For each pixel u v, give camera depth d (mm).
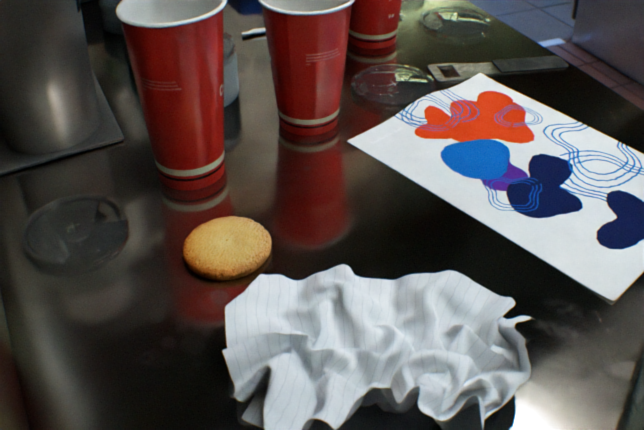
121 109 741
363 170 650
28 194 624
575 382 456
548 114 729
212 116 592
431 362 434
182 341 489
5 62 605
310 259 556
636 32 2610
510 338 479
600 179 638
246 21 918
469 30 896
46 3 587
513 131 701
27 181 640
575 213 598
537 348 481
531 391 452
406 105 743
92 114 688
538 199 614
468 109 735
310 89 660
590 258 553
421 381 408
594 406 439
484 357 462
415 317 490
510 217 595
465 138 691
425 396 385
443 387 417
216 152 619
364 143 684
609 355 473
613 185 630
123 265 550
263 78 791
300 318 497
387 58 830
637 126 715
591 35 2844
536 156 666
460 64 813
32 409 437
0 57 603
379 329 484
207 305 516
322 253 561
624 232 578
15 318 502
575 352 477
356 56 834
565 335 490
